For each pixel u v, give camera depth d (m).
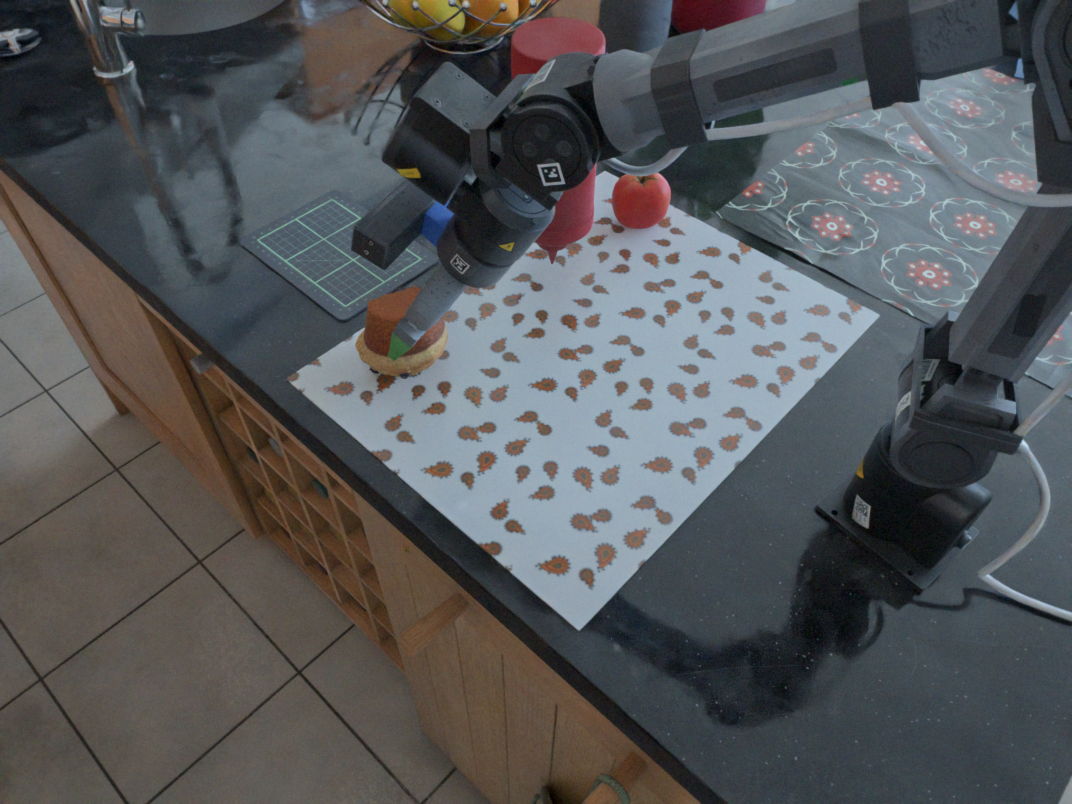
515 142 0.481
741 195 0.933
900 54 0.381
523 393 0.734
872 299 0.823
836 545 0.639
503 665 0.830
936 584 0.618
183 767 1.387
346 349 0.767
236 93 1.069
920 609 0.604
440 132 0.509
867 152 0.992
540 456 0.689
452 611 0.706
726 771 0.529
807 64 0.401
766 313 0.804
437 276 0.596
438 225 0.591
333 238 0.873
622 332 0.785
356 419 0.713
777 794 0.520
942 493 0.581
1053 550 0.638
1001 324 0.469
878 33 0.378
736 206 0.920
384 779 1.378
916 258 0.864
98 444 1.829
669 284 0.831
